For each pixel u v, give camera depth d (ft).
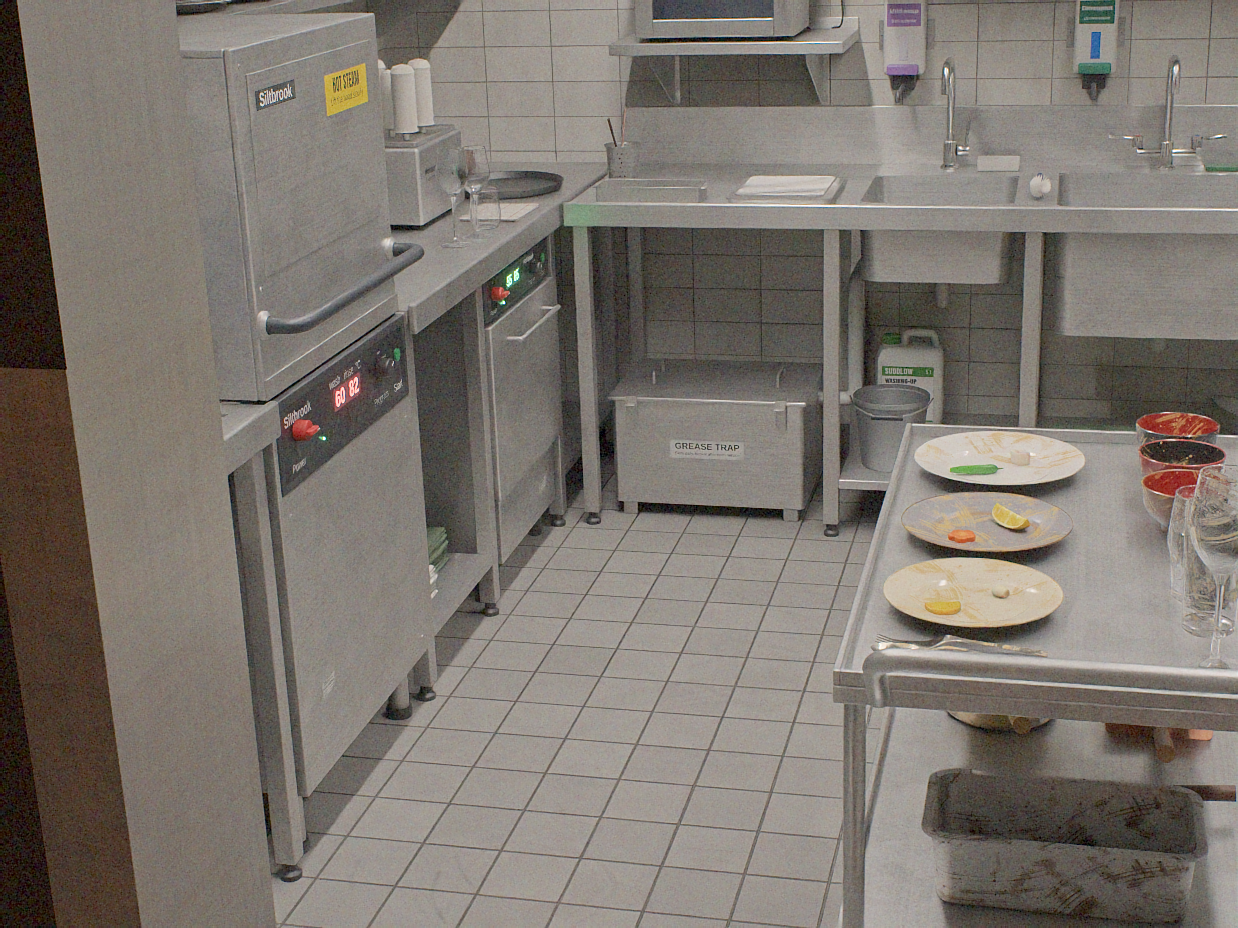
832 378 15.256
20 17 2.660
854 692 6.470
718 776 11.733
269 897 3.655
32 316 2.810
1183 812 7.258
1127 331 14.700
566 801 11.493
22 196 2.748
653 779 11.725
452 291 12.647
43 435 2.869
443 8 17.299
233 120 9.513
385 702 12.935
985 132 16.411
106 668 2.983
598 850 10.916
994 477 8.470
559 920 10.214
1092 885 6.951
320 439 10.637
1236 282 14.369
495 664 13.477
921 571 7.319
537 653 13.637
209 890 3.389
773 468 15.913
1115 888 6.933
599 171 16.648
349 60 10.923
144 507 3.085
